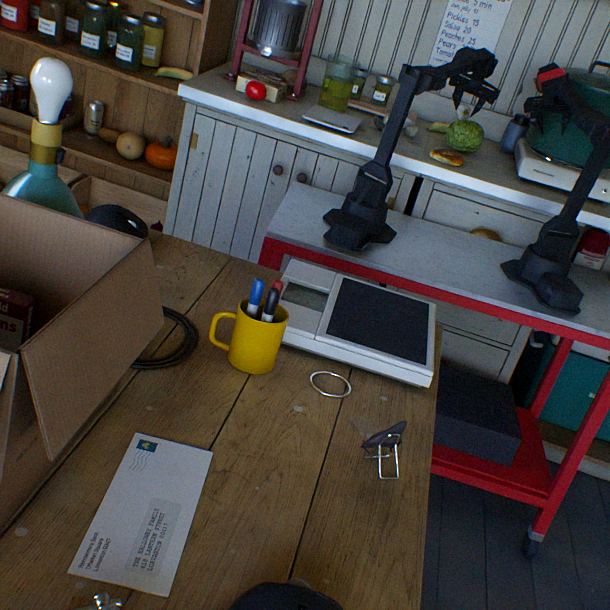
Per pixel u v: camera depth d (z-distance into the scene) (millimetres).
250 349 1208
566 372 2810
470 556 2282
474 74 2369
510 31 2845
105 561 840
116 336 917
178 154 2634
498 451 2310
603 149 2045
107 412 1059
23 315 1029
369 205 2176
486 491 2574
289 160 2564
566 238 2172
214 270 1525
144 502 927
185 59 3093
